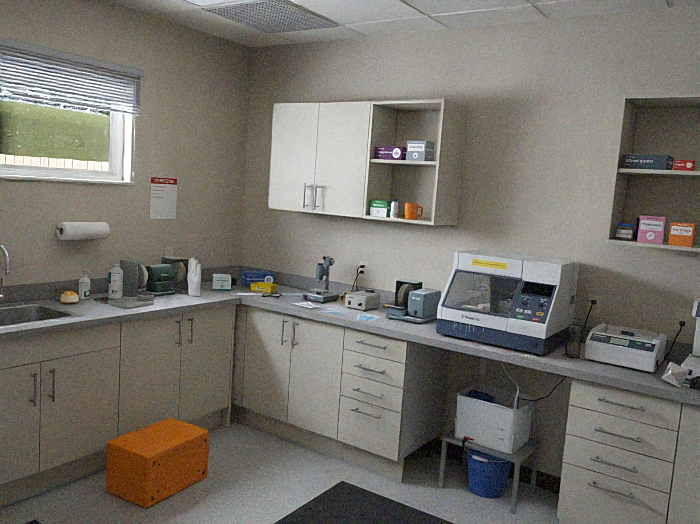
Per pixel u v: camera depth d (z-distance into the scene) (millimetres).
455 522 3239
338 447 3882
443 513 3322
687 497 2730
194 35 4334
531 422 3706
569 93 3475
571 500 3016
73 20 3613
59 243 3708
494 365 3817
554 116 3528
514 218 3693
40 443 3142
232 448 3938
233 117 4727
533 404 3692
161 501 3245
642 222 3036
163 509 3169
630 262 3346
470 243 3860
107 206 3939
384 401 3592
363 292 4088
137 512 3126
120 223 4032
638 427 2826
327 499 3360
